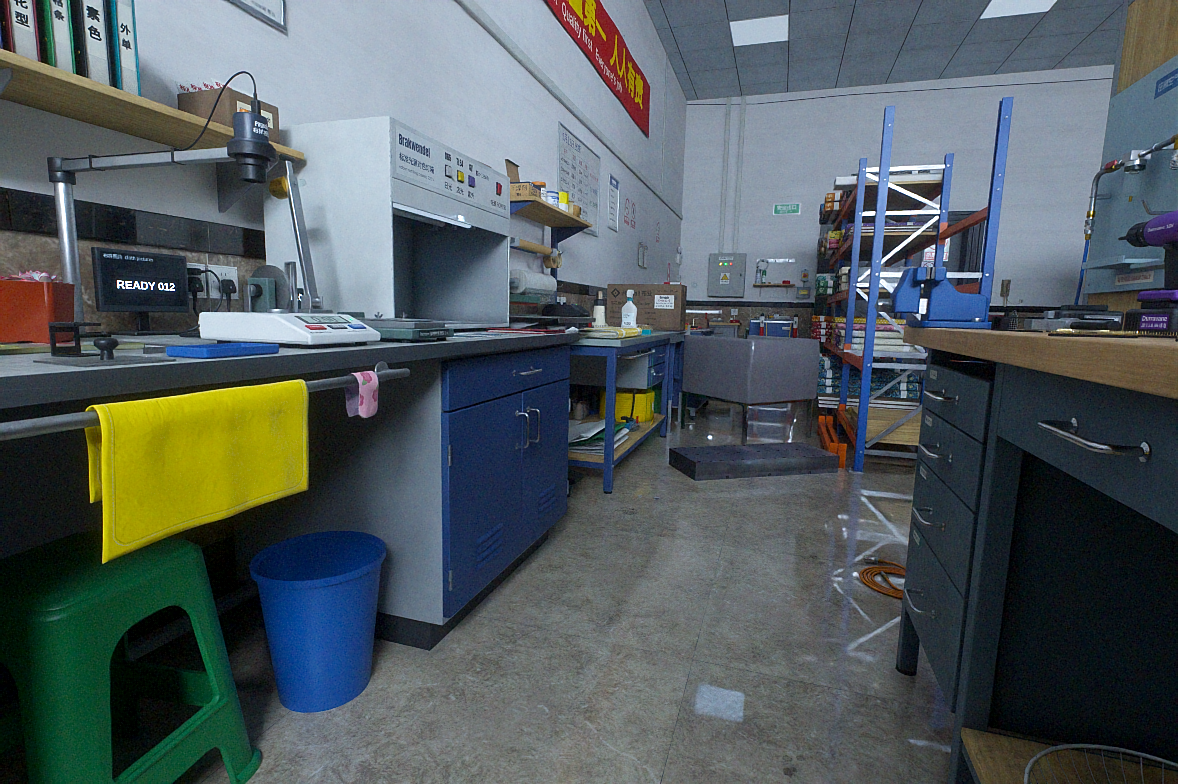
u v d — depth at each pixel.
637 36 5.602
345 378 0.936
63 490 1.202
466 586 1.529
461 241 2.244
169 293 1.374
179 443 0.671
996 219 3.031
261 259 1.721
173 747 0.954
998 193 3.015
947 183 3.993
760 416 5.194
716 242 8.459
